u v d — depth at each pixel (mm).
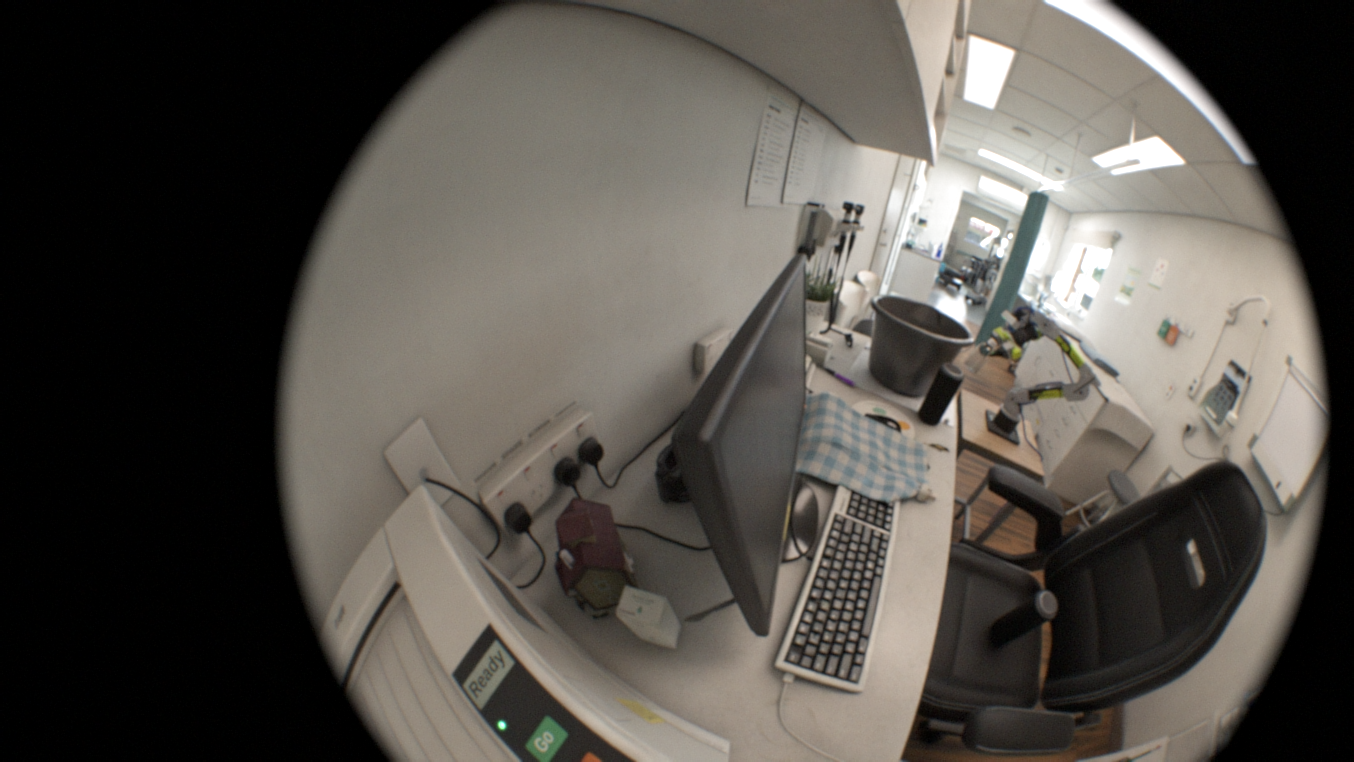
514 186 182
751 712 329
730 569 224
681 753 130
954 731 438
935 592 521
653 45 176
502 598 168
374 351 96
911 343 863
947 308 5201
